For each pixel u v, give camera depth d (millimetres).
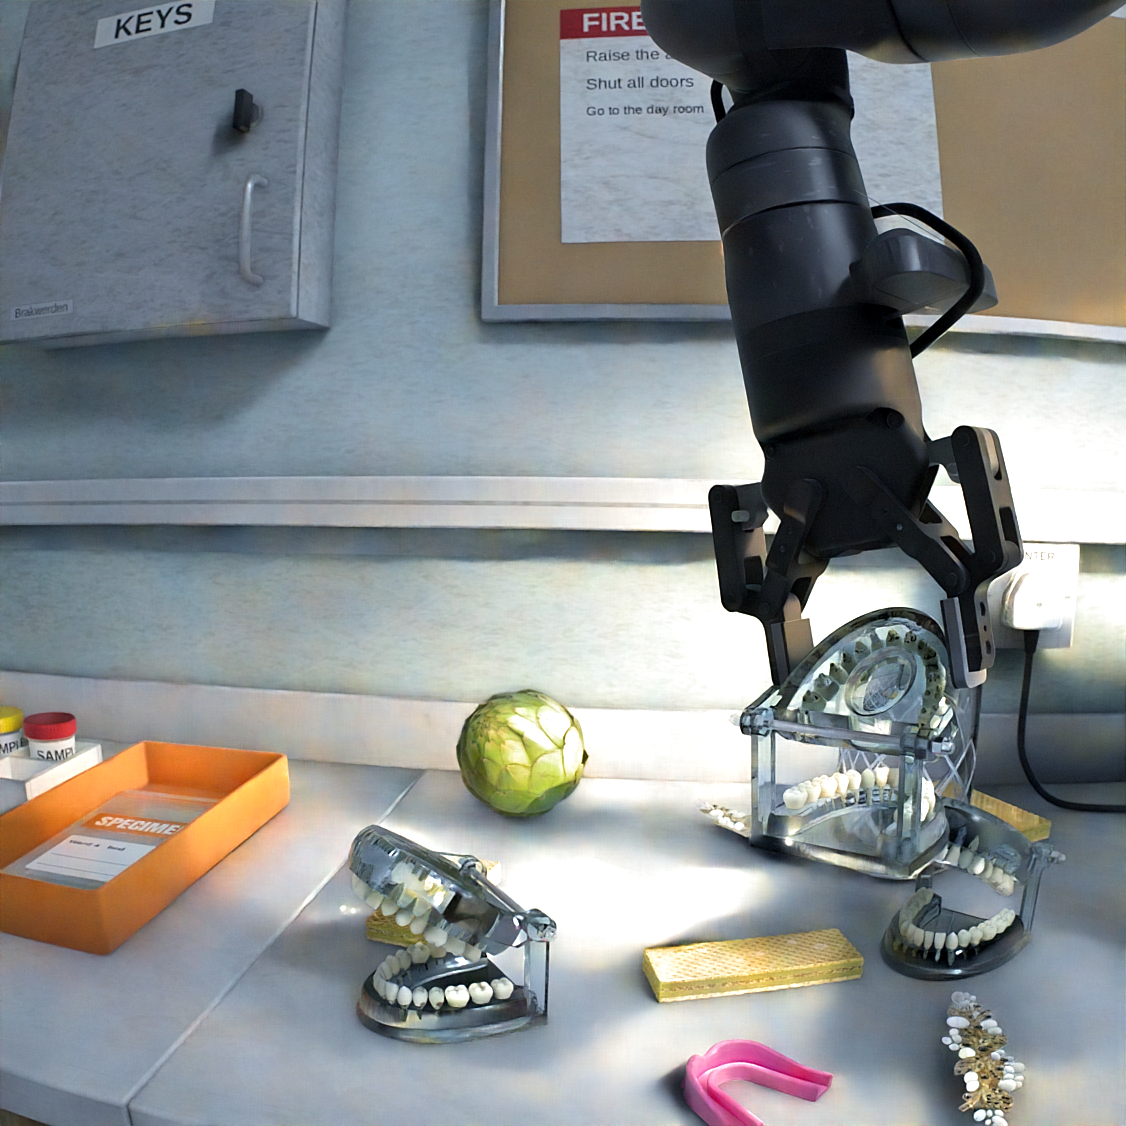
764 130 421
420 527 855
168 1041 423
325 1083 404
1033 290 756
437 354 836
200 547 882
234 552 878
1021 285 756
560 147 789
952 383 787
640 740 842
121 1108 368
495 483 815
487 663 862
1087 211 740
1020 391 781
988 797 743
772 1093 402
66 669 916
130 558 893
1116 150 729
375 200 826
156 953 509
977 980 489
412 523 827
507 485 814
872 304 415
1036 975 487
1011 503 402
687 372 813
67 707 908
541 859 676
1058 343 771
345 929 560
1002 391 783
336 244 835
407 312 834
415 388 841
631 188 786
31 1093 375
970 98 741
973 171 749
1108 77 720
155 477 880
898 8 376
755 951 514
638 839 714
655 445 823
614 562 839
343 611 872
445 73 805
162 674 902
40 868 573
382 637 871
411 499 825
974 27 365
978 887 609
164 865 568
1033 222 748
